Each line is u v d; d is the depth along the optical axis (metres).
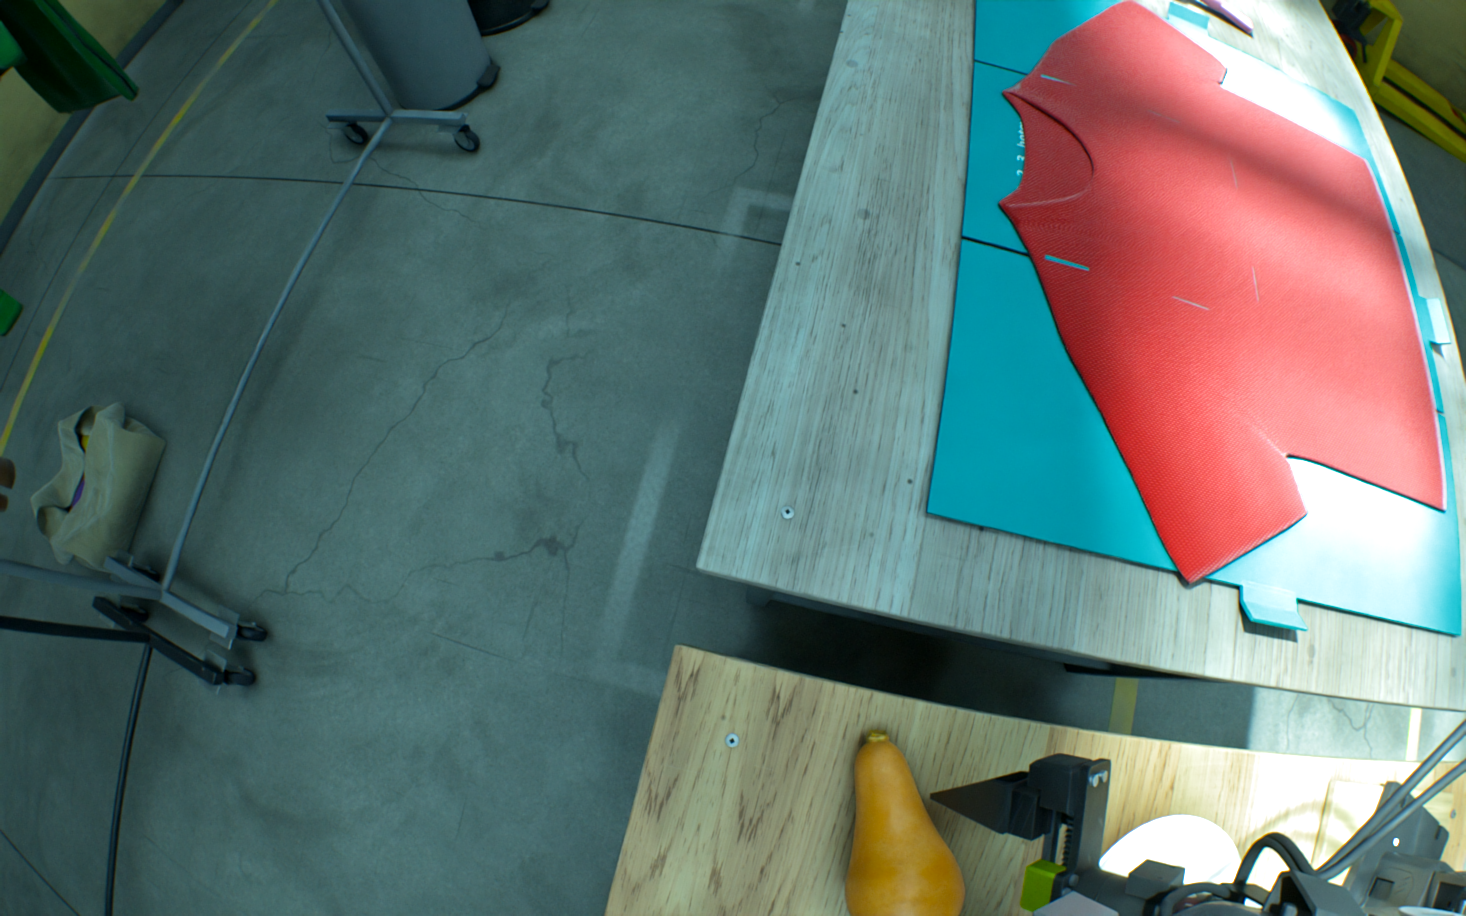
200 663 1.037
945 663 1.169
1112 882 0.218
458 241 1.491
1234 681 0.356
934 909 0.263
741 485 0.400
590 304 1.422
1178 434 0.395
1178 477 0.385
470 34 1.509
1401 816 0.128
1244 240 0.450
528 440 1.322
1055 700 1.138
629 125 1.601
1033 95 0.498
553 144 1.586
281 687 1.154
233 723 1.125
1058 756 0.262
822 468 0.402
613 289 1.433
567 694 1.161
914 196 0.470
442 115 1.461
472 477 1.298
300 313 1.442
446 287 1.448
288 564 1.239
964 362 0.417
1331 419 0.397
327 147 1.633
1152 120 0.492
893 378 0.421
